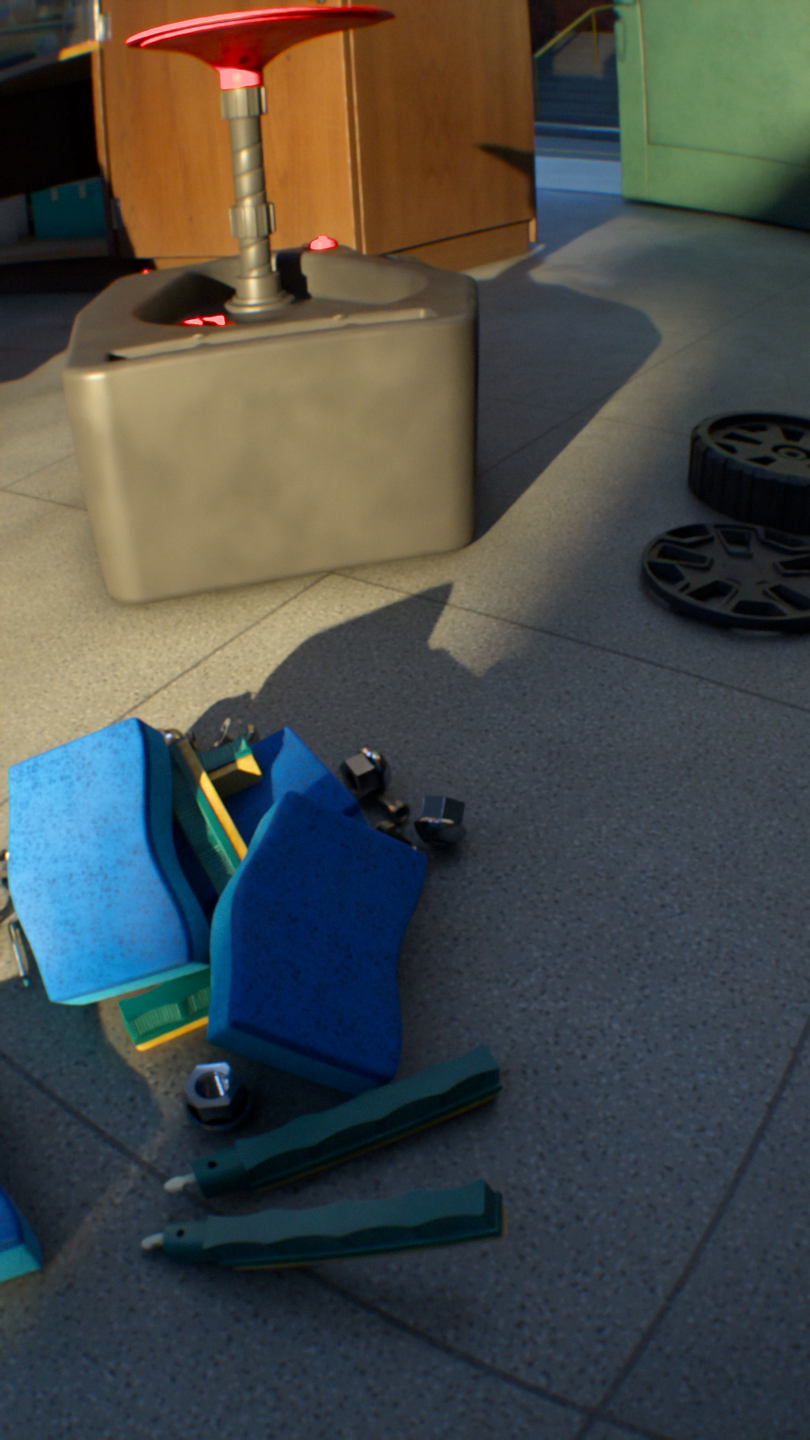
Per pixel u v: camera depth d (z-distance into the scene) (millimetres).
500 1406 253
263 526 661
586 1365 263
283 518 662
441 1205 270
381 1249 277
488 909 436
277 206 1418
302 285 904
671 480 822
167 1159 337
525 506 783
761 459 770
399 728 549
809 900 426
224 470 631
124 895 371
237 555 669
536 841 470
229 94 733
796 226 2343
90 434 598
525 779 508
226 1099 337
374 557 697
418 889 396
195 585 673
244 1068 372
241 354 591
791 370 1118
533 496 799
